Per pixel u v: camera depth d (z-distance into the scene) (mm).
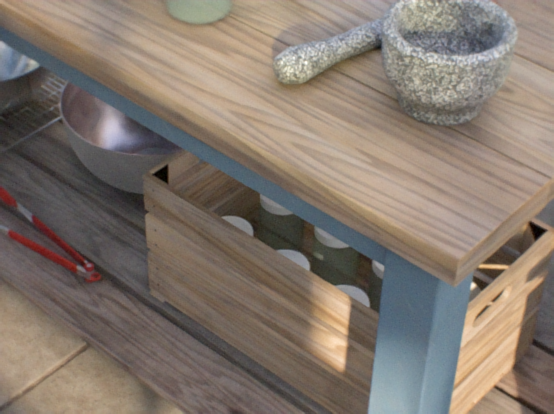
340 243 1934
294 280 1729
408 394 1349
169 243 1896
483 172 1227
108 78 1363
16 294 2323
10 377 2175
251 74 1338
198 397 1854
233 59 1358
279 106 1298
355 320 1682
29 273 2036
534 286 1819
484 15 1283
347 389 1774
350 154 1243
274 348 1846
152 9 1427
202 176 1970
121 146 2277
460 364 1729
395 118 1287
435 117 1273
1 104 2232
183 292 1938
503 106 1307
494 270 1896
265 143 1252
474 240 1155
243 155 1271
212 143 1296
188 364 1901
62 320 1969
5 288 2334
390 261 1261
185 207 1819
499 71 1233
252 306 1830
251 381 1879
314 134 1265
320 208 1231
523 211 1203
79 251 2077
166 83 1323
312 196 1230
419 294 1256
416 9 1290
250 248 1761
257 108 1294
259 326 1844
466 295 1298
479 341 1746
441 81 1219
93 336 1938
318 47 1318
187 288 1925
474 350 1747
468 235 1159
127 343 1929
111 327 1953
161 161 2057
